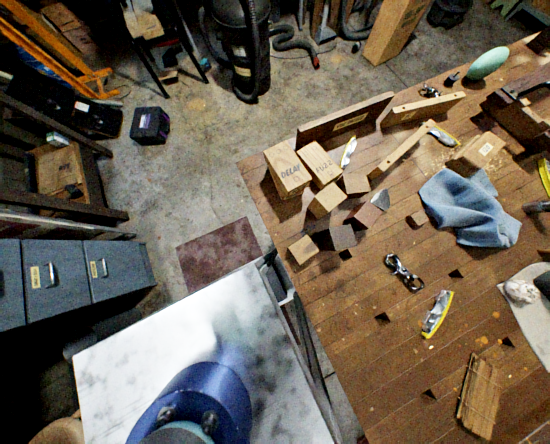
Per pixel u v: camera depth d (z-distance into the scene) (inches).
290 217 11.98
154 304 42.00
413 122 13.99
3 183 38.17
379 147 13.40
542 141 11.48
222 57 64.49
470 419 8.48
